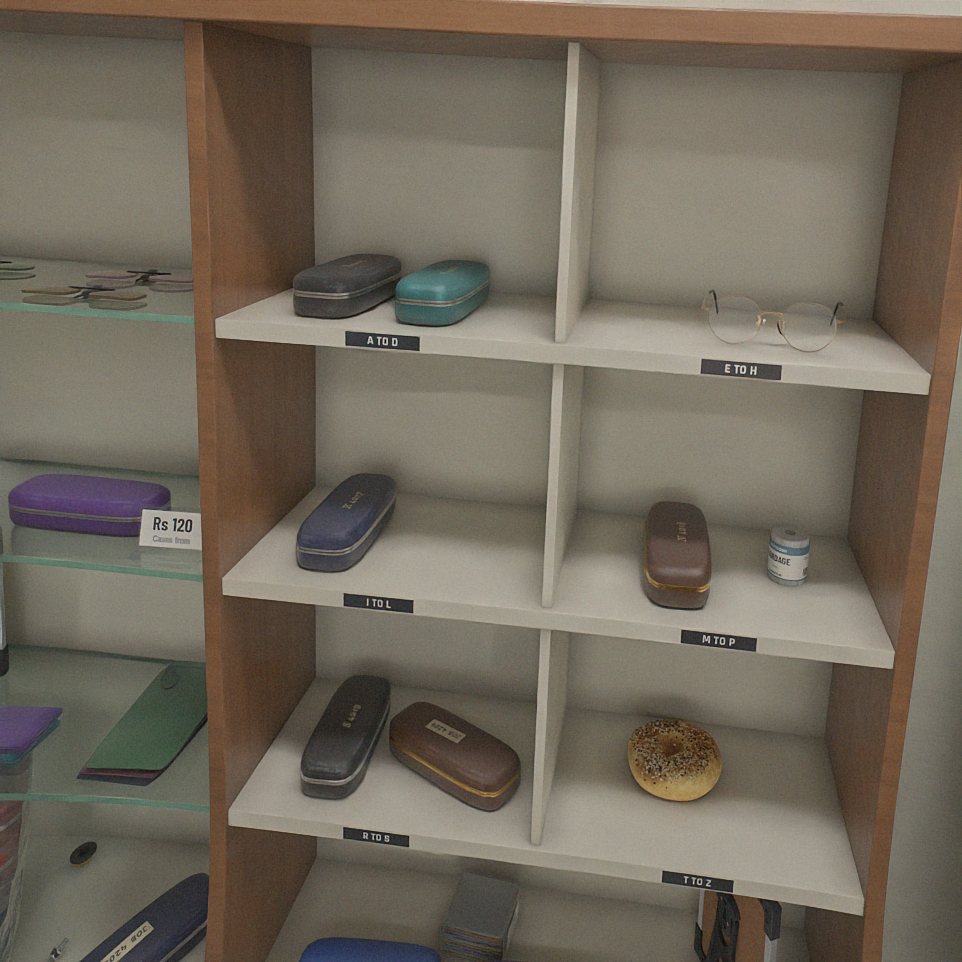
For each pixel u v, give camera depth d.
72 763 1.184
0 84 1.015
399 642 1.096
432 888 1.133
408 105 0.968
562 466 0.829
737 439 0.999
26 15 0.783
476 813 0.912
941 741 1.049
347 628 1.101
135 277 1.042
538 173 0.966
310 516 0.898
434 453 1.043
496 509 1.026
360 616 1.095
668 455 1.011
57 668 1.159
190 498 1.090
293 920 1.085
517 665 1.084
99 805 1.191
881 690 0.824
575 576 0.885
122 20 0.775
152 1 0.735
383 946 1.011
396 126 0.974
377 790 0.936
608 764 0.992
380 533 0.955
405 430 1.042
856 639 0.804
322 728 0.965
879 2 0.903
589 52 0.805
